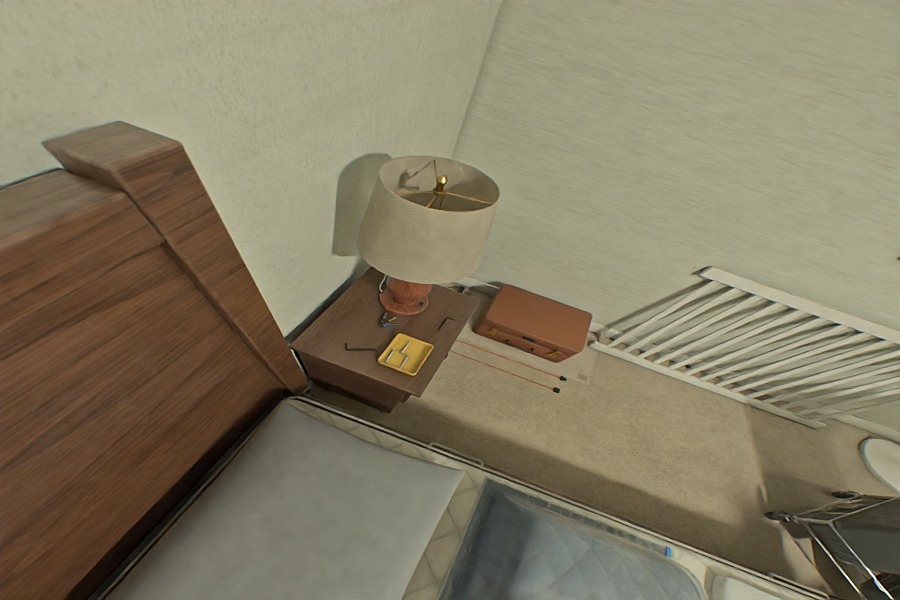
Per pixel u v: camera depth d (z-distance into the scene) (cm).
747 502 137.1
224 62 31.7
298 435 64.2
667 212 108.6
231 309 42.4
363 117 56.7
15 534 35.2
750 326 138.4
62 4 21.0
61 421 31.9
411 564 55.8
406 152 81.0
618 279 140.9
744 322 132.1
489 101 98.0
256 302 46.6
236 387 60.8
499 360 157.1
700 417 157.9
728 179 94.3
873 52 66.2
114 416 37.7
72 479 37.8
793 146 83.1
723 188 96.8
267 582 48.6
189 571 48.2
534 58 85.6
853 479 152.4
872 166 81.3
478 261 66.3
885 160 79.5
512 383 151.0
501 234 141.4
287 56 37.2
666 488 134.6
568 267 144.7
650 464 139.5
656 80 81.2
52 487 35.8
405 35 53.5
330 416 78.1
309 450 61.9
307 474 58.5
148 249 27.4
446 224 51.4
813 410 156.8
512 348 162.6
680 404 160.4
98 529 48.5
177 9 26.2
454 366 150.9
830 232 97.2
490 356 157.6
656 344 170.1
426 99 73.6
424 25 56.5
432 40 61.5
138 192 24.0
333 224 70.0
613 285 144.8
